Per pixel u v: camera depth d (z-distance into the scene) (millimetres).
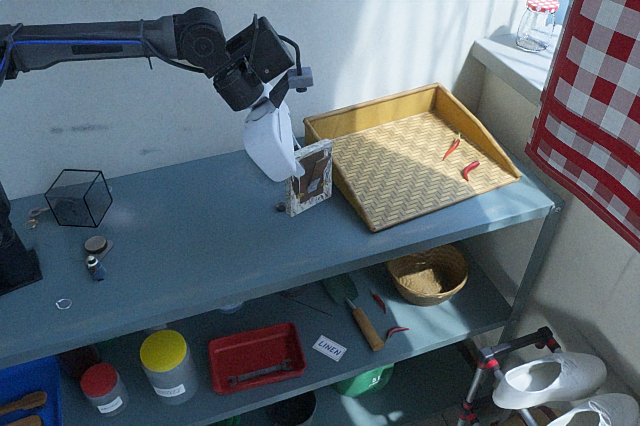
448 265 1350
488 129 1325
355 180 1066
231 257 922
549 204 1008
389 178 1069
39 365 1185
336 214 999
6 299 862
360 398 1521
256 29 692
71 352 1081
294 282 897
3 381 1158
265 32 697
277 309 1293
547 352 1313
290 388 1137
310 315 1278
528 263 1175
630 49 630
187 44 671
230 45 734
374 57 1149
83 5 888
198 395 1129
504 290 1437
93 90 988
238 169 1107
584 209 1068
